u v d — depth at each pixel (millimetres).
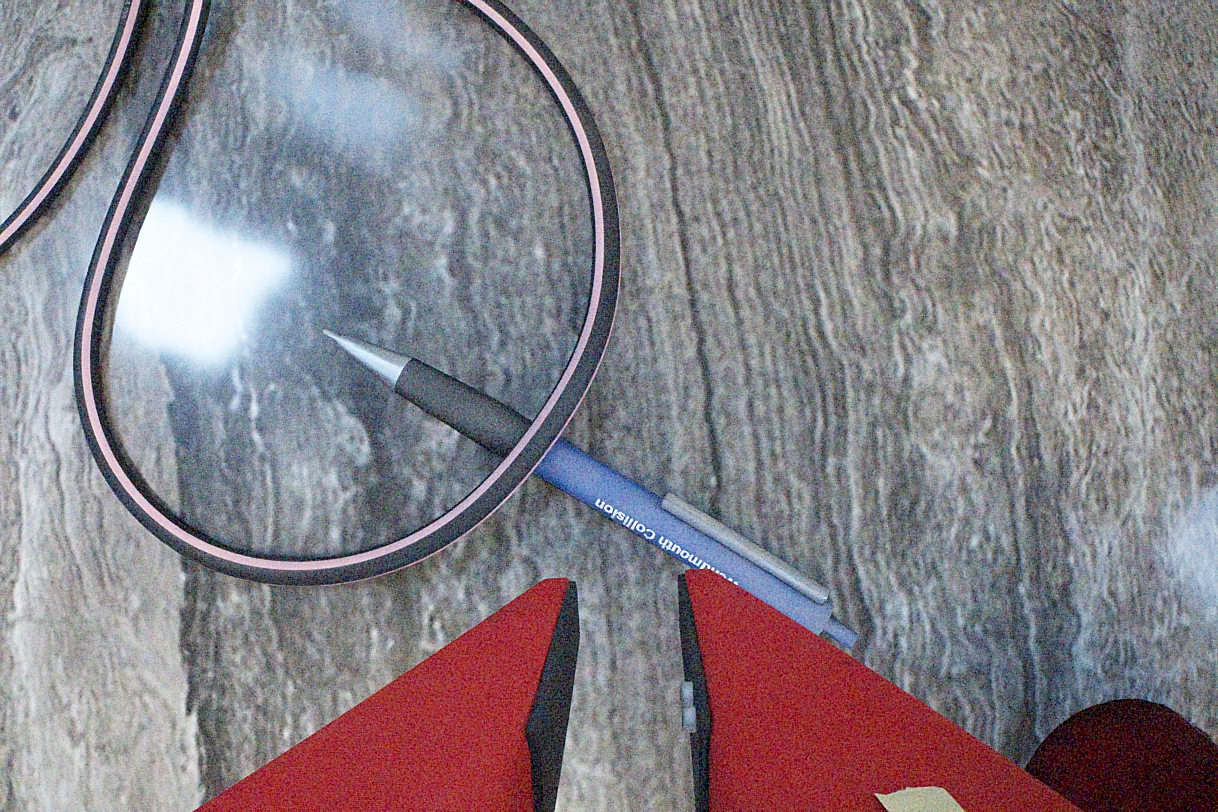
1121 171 210
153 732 263
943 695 219
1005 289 218
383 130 256
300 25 263
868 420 226
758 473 232
